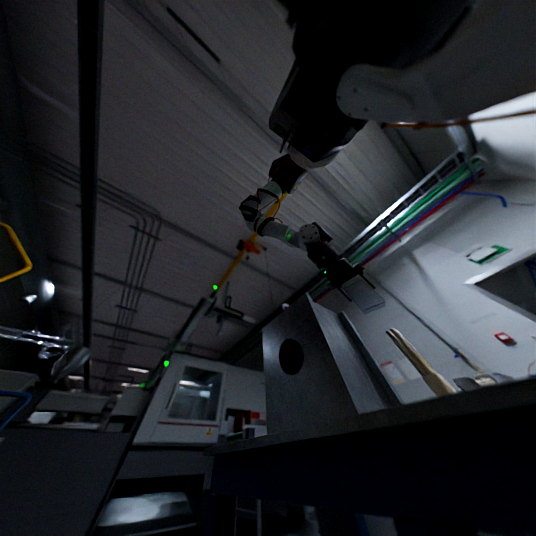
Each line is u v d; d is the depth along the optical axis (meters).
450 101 0.183
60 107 2.412
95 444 2.036
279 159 0.589
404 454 0.223
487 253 2.157
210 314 3.226
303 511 2.528
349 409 0.443
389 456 0.234
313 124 0.384
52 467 1.780
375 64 0.205
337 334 0.783
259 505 1.538
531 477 0.153
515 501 0.154
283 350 0.769
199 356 3.405
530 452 0.159
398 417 0.222
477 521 0.164
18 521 1.509
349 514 0.650
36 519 1.557
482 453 0.178
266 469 0.386
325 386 0.529
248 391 3.504
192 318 3.556
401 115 0.223
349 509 0.243
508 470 0.163
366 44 0.201
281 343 0.827
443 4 0.171
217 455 0.578
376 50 0.196
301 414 0.553
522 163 2.068
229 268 4.722
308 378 0.597
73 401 2.461
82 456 1.928
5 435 1.760
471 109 0.182
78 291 4.866
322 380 0.548
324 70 0.264
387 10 0.178
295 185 0.627
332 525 0.754
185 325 3.751
